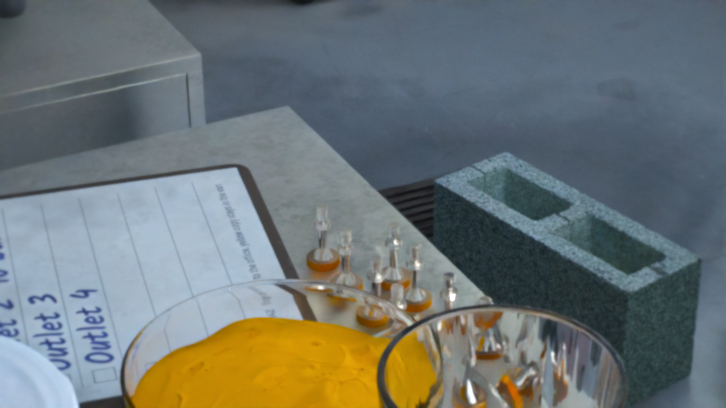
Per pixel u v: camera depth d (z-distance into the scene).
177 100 1.202
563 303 2.351
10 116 1.150
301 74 3.256
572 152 2.974
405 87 3.203
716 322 2.515
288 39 3.395
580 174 2.906
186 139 1.084
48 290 0.924
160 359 0.802
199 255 0.953
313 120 3.090
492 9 3.511
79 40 1.216
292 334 0.814
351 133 3.045
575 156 2.962
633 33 3.401
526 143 3.005
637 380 2.324
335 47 3.360
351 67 3.280
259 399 0.759
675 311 2.317
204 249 0.959
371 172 2.920
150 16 1.251
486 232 2.439
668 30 3.412
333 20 3.472
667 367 2.357
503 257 2.426
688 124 3.060
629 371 2.304
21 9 1.237
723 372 2.407
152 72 1.183
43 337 0.885
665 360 2.348
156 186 1.022
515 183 2.528
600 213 2.413
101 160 1.061
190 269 0.941
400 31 3.422
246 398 0.761
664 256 2.321
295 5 3.540
